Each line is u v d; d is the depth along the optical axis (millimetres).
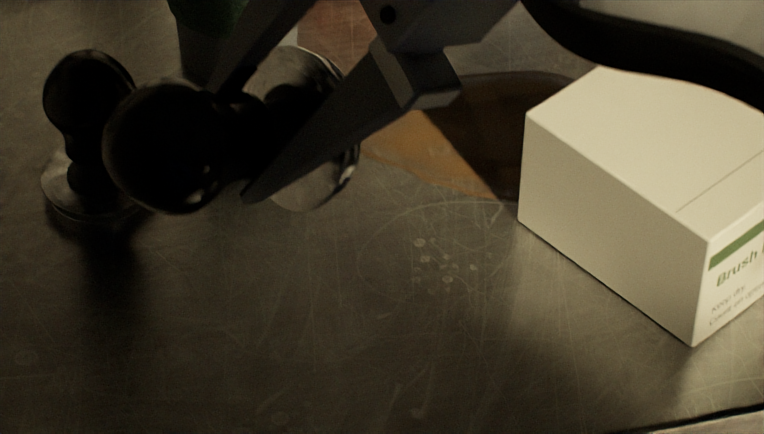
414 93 716
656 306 1112
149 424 1070
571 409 1079
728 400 1084
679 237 1068
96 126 1126
